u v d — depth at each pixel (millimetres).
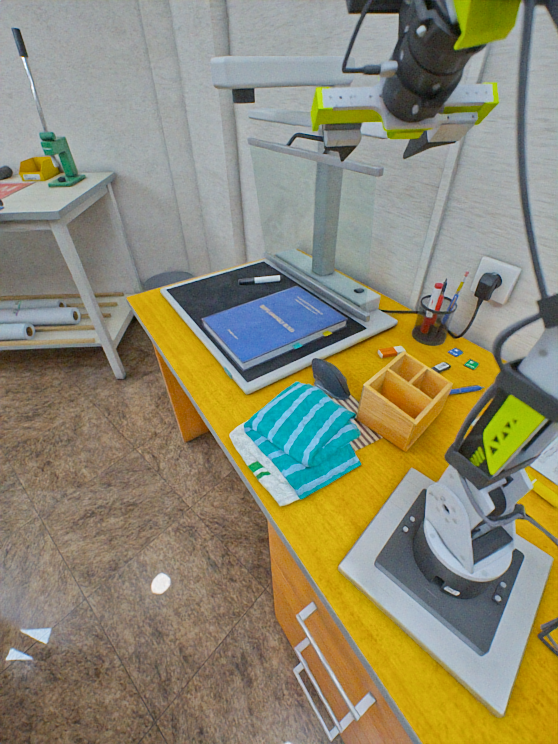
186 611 1063
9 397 1783
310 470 560
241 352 770
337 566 478
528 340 765
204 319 876
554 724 361
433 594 425
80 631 1029
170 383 1310
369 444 632
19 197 1433
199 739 859
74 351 2071
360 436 645
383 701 451
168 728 874
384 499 551
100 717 891
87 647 1000
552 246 665
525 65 194
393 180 899
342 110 342
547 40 567
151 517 1289
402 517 514
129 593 1102
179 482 1398
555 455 606
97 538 1234
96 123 1662
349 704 471
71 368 1951
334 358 823
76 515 1300
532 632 419
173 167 1741
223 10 1196
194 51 1352
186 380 772
